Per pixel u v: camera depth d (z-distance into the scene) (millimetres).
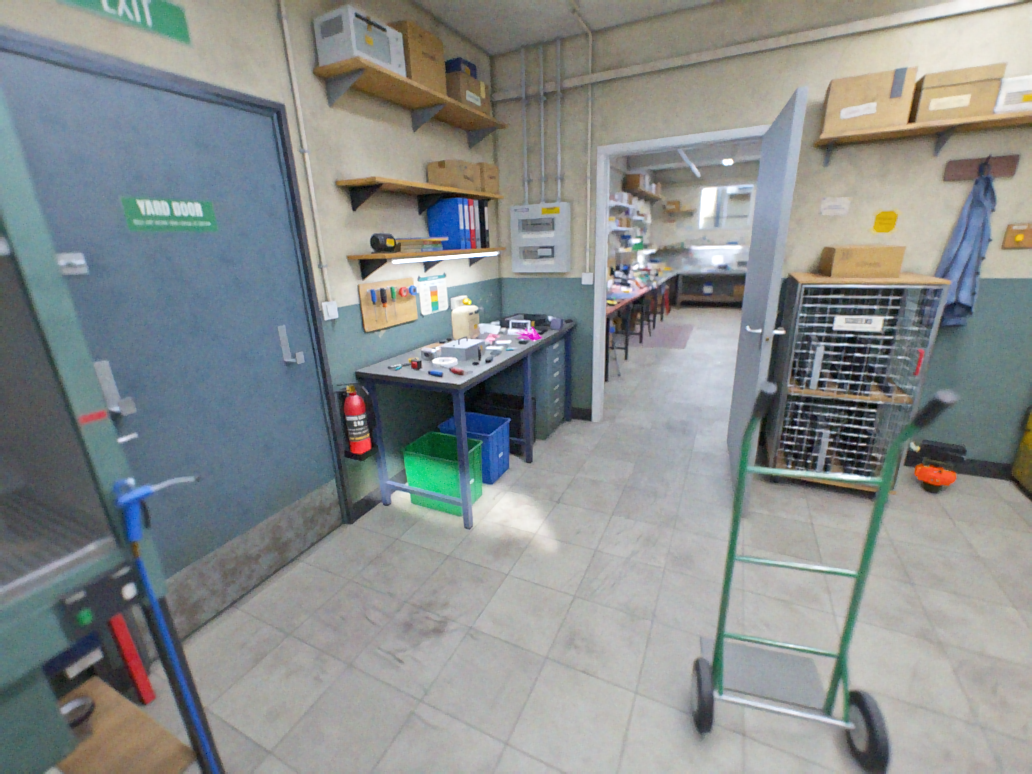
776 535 2285
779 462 2804
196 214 1669
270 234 1939
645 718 1441
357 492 2527
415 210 2724
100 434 934
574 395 3800
